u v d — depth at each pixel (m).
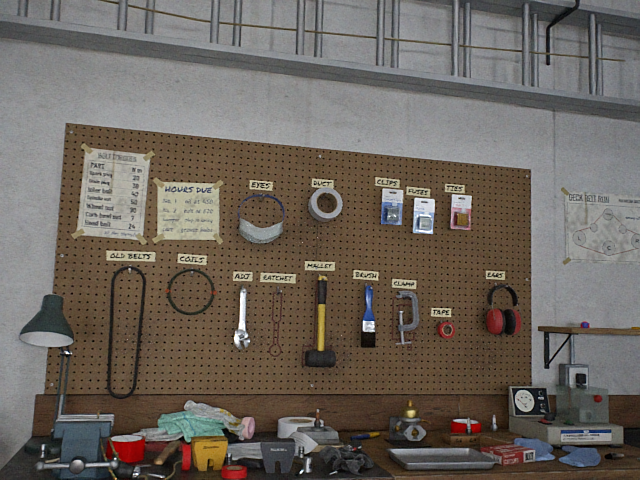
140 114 2.221
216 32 2.162
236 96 2.314
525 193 2.518
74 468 1.392
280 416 2.211
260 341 2.197
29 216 2.098
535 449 1.974
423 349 2.346
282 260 2.244
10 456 2.017
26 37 2.083
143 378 2.088
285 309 2.230
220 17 2.327
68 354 1.936
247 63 2.235
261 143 2.265
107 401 2.074
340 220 2.312
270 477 1.612
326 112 2.396
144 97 2.230
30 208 2.101
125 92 2.215
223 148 2.229
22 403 2.040
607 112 2.632
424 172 2.416
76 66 2.182
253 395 2.195
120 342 2.081
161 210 2.153
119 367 2.073
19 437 2.028
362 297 2.305
